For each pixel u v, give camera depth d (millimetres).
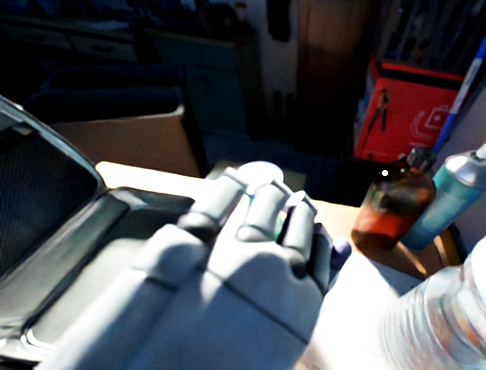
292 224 103
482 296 135
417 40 667
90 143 730
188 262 65
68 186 319
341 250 135
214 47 1553
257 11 1789
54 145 310
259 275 72
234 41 1560
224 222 81
